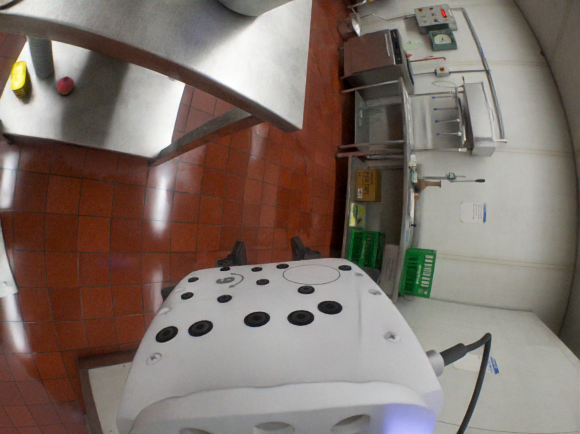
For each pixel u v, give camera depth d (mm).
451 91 1760
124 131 629
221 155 1214
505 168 1579
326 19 2086
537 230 1320
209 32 217
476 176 1808
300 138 1797
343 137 2454
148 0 141
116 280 786
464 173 1899
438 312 1653
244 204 1382
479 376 54
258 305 71
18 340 358
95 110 524
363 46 2033
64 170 577
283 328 57
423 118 2193
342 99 2418
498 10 1220
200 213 1139
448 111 1984
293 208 1782
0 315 309
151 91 680
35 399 329
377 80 2175
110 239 766
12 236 399
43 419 316
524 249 1414
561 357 486
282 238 1698
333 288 82
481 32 1507
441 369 53
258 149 1438
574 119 817
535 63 1098
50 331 500
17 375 297
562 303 999
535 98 1215
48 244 536
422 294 1759
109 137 587
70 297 603
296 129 391
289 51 345
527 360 639
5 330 314
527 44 1096
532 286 1300
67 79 372
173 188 1004
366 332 54
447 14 1653
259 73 296
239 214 1356
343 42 2464
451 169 1997
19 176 413
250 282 91
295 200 1796
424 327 1379
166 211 983
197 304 74
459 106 1630
